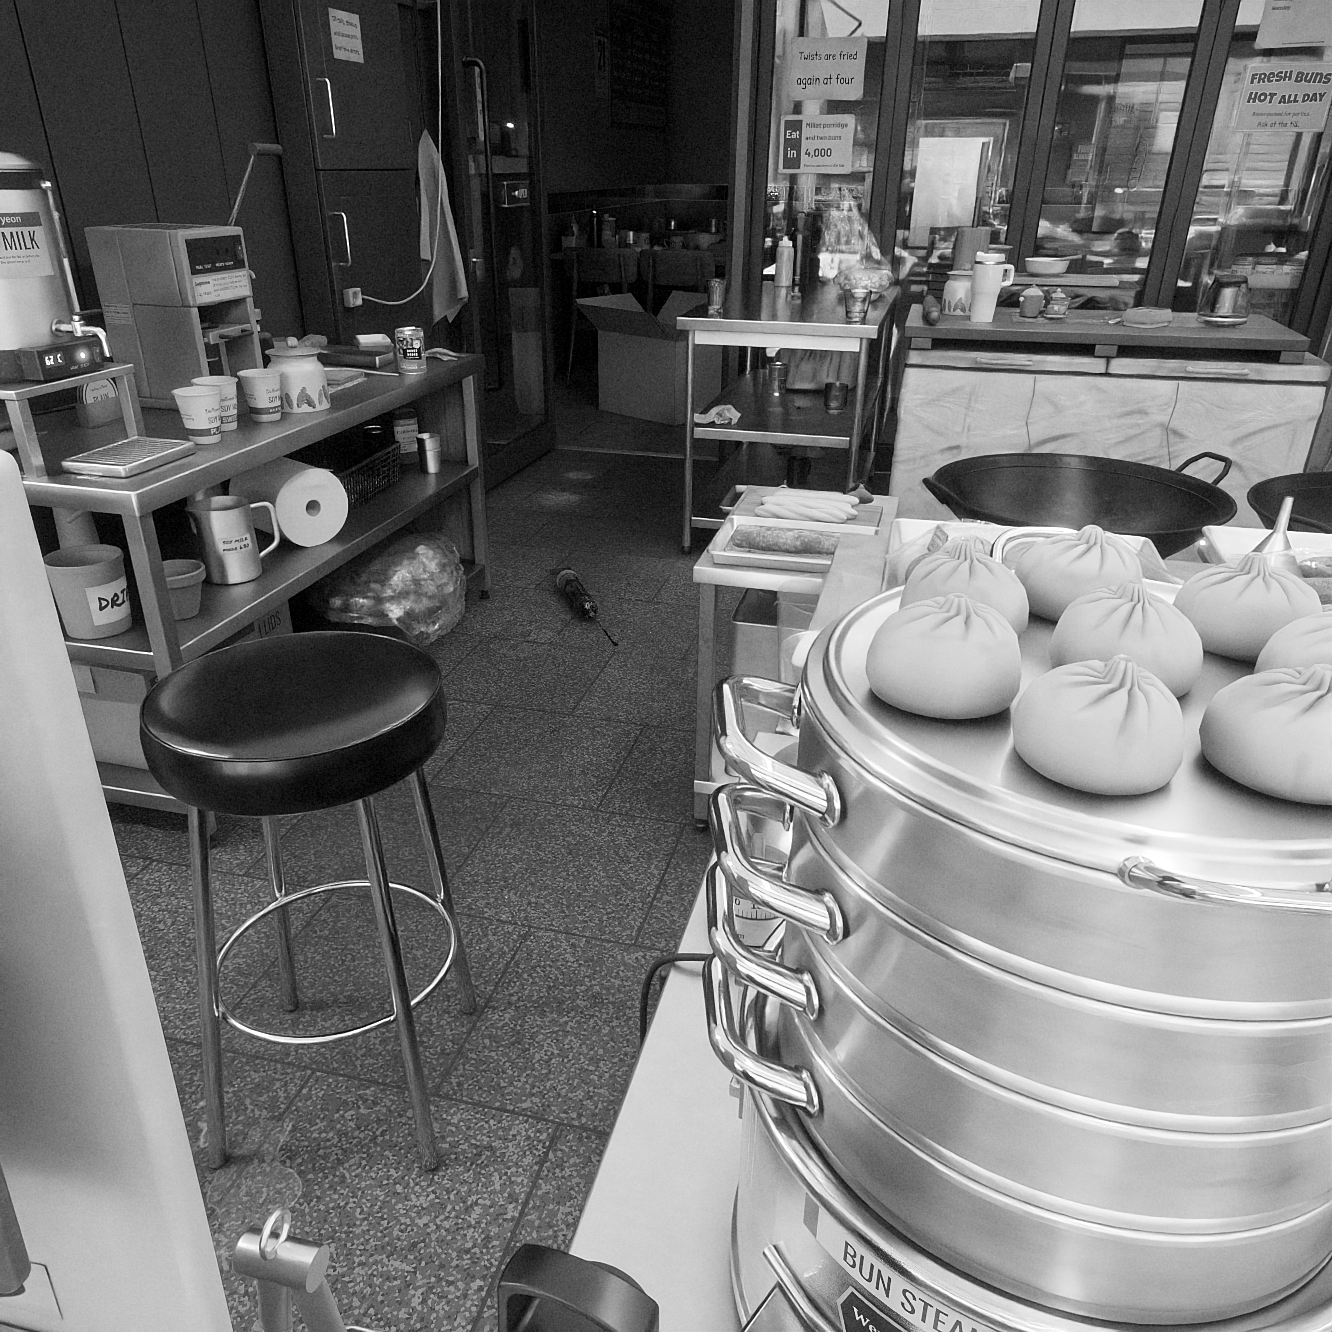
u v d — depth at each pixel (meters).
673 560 3.760
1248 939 0.343
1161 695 0.366
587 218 7.150
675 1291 0.612
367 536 2.625
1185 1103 0.374
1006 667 0.410
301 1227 1.415
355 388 2.641
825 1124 0.482
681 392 5.623
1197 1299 0.418
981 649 0.409
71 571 1.961
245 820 2.264
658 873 2.109
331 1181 1.477
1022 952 0.370
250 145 2.327
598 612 3.320
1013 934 0.369
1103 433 3.256
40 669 0.221
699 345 5.621
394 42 3.375
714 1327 0.594
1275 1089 0.372
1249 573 0.469
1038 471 2.304
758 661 2.083
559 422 5.700
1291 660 0.413
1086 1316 0.427
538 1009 1.771
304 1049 1.690
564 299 6.703
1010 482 2.291
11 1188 0.302
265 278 3.082
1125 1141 0.385
